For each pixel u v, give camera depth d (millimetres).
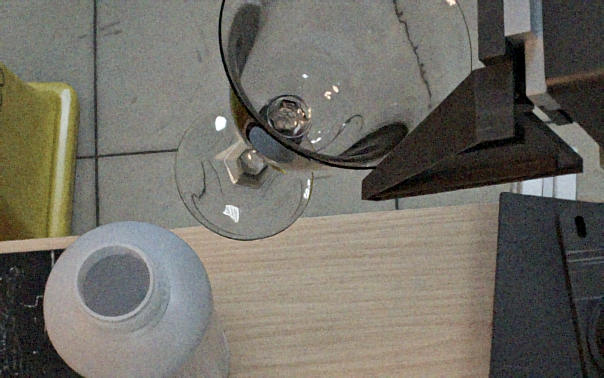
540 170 293
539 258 653
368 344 680
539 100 234
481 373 674
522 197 668
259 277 695
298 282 694
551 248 656
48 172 1452
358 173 1525
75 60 1584
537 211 664
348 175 1523
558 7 233
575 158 292
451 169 305
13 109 1356
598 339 614
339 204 1508
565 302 643
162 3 1621
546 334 636
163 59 1586
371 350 679
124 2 1621
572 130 1553
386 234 707
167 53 1590
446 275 697
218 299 689
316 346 679
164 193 1510
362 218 710
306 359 676
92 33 1601
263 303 689
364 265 699
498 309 641
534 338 635
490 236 707
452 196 1514
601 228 650
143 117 1552
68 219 1465
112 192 1510
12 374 668
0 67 1312
